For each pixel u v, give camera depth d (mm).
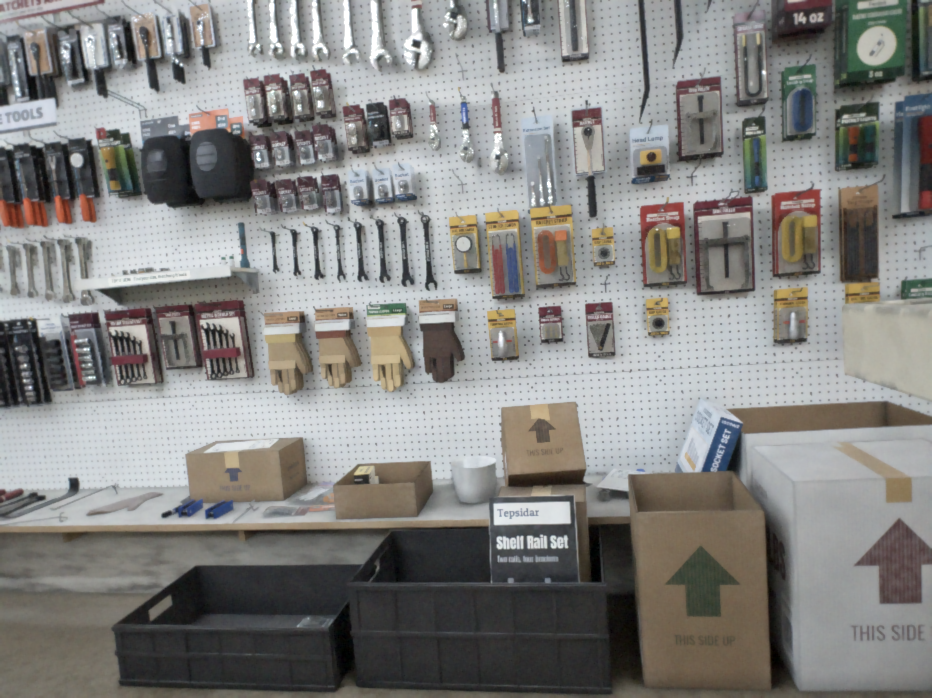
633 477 1714
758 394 2122
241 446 2253
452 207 2189
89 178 2350
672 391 2121
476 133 2154
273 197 2270
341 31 2200
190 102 2314
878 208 1926
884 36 1810
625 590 1900
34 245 2470
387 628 1515
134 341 2343
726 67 2008
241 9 2252
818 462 1474
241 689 1567
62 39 2318
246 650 1555
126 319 2350
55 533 2214
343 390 2310
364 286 2264
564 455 1716
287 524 1932
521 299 2177
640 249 2099
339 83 2217
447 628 1490
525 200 2147
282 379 2264
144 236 2389
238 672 1563
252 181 2201
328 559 2050
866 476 1349
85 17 2354
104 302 2440
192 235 2356
